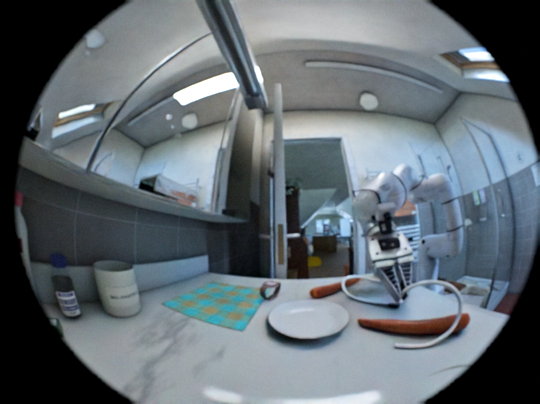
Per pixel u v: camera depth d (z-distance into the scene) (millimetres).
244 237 910
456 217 206
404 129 1303
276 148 623
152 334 84
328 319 172
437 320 59
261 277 1169
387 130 1332
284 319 185
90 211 124
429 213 1034
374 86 1024
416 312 116
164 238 320
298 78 1090
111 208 175
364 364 59
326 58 816
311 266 3798
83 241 99
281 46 689
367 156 1294
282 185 581
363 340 103
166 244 324
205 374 51
